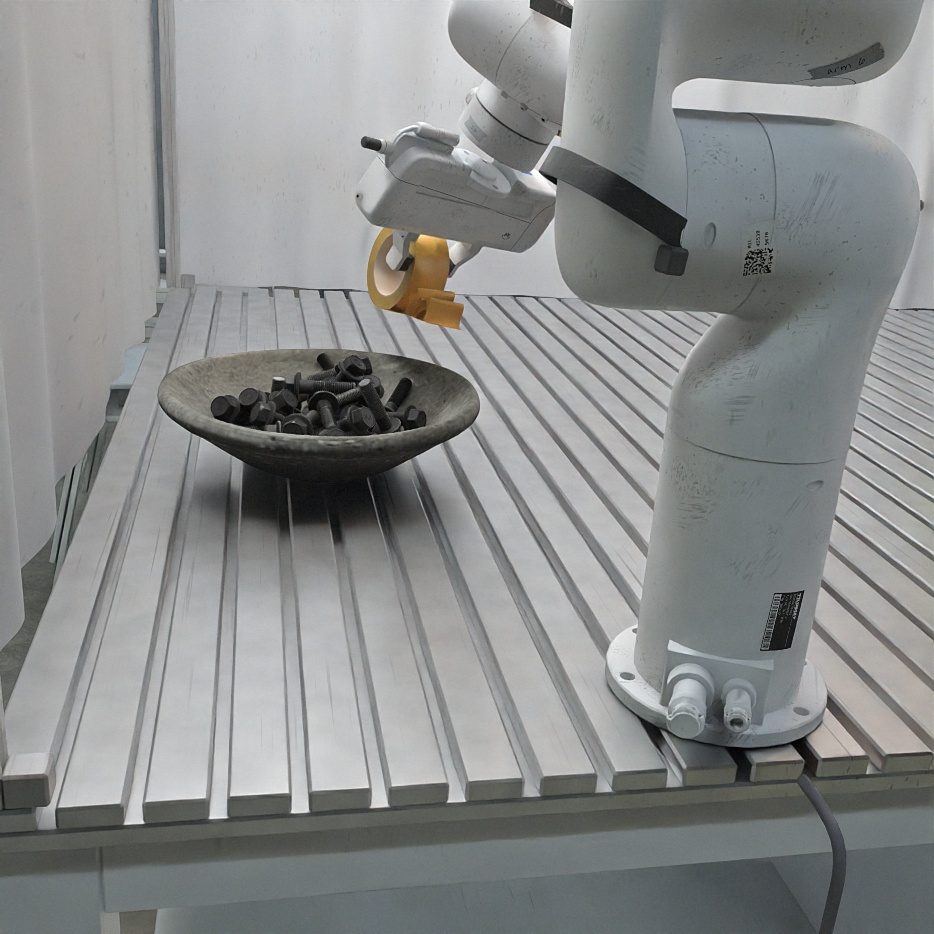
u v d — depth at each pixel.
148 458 0.921
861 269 0.484
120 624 0.627
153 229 1.484
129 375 2.477
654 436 1.044
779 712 0.569
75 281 0.841
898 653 0.671
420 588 0.699
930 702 0.610
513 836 0.539
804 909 1.360
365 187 0.865
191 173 1.532
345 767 0.514
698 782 0.538
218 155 1.524
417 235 0.917
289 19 1.486
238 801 0.488
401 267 0.940
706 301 0.496
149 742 0.541
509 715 0.583
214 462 0.890
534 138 0.861
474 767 0.521
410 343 1.332
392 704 0.568
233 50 1.478
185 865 0.507
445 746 0.556
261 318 1.403
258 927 1.274
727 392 0.514
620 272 0.473
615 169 0.454
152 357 1.184
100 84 0.988
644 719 0.589
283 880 0.521
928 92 1.697
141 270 1.224
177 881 0.509
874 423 1.157
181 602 0.658
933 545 0.832
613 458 0.982
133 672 0.579
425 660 0.636
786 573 0.537
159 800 0.482
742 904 1.369
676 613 0.560
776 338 0.506
